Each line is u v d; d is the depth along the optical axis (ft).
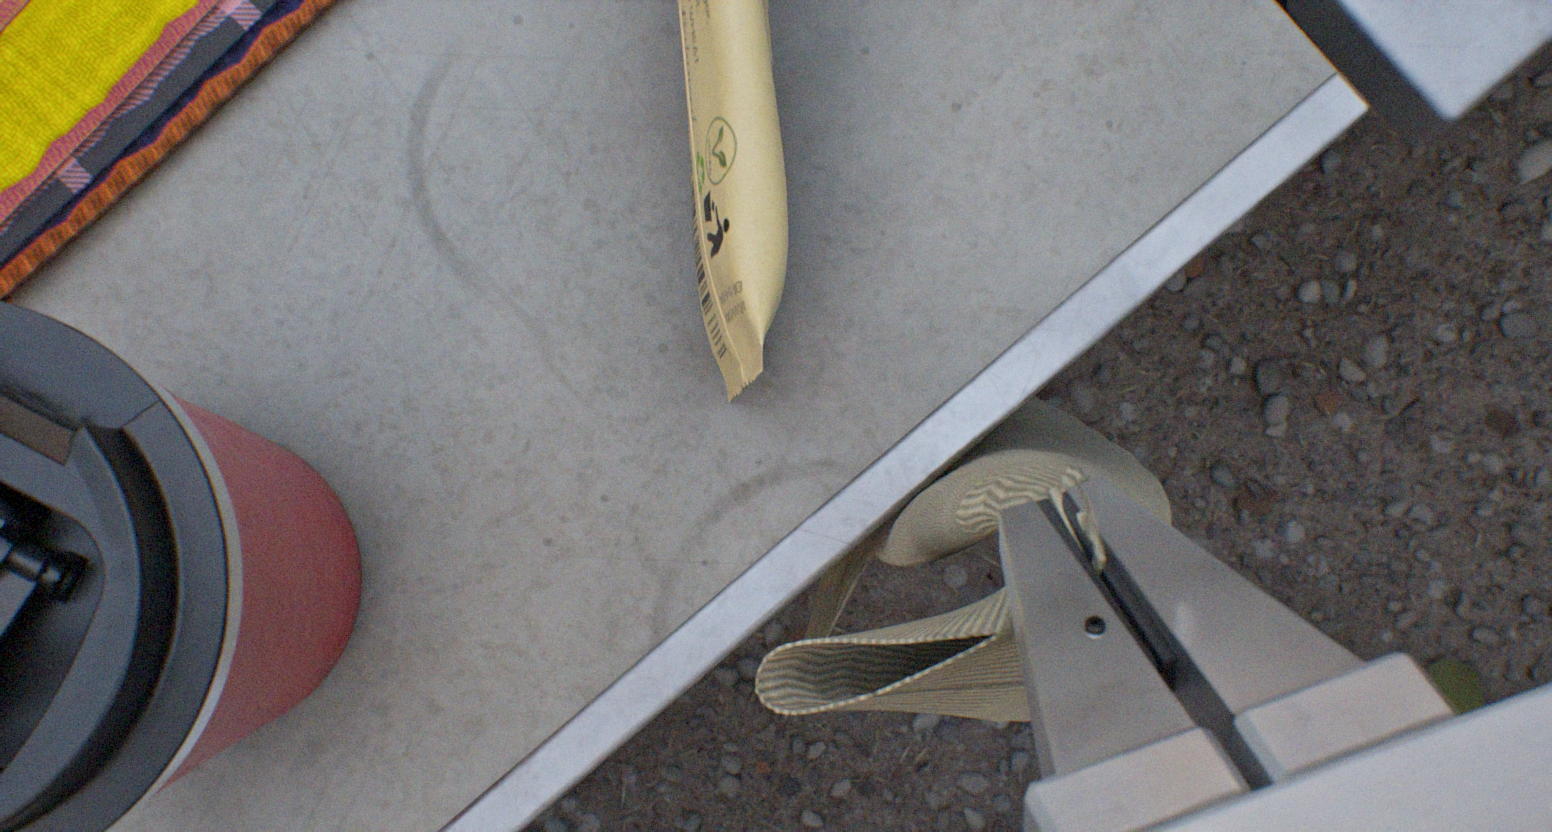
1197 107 1.287
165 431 0.835
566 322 1.276
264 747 1.253
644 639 1.258
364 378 1.274
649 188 1.284
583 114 1.288
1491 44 1.285
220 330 1.277
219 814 1.249
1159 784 0.685
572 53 1.292
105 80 1.247
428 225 1.282
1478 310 3.924
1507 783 0.629
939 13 1.293
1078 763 0.704
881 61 1.291
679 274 1.279
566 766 1.248
